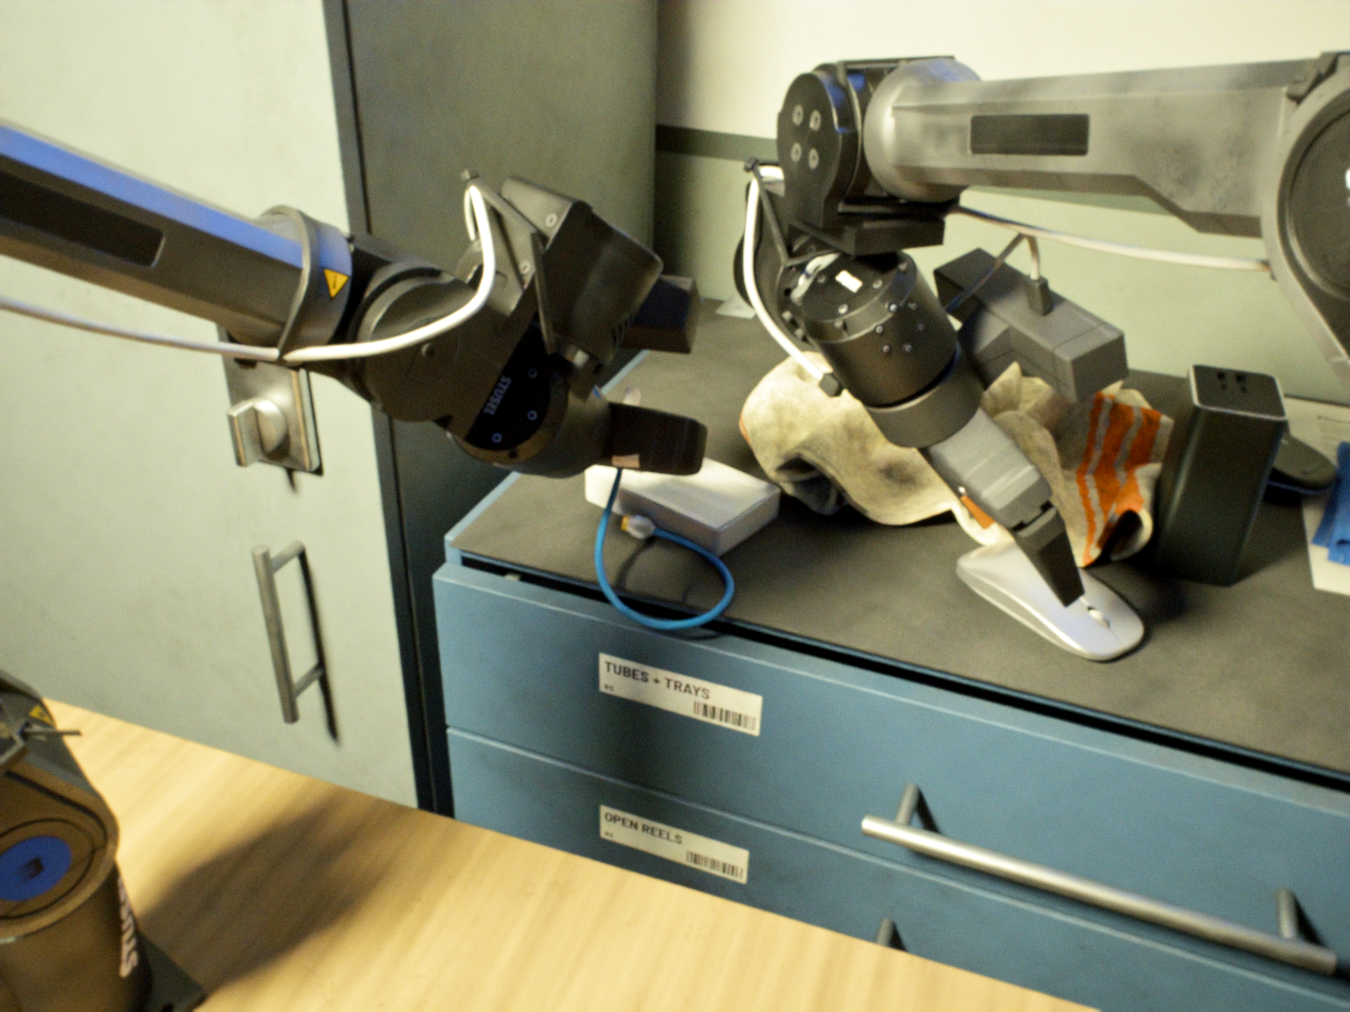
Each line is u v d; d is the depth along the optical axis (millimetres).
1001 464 537
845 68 471
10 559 947
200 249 373
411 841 576
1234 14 873
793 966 520
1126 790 620
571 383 503
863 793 690
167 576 882
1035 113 372
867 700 655
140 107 681
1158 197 333
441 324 427
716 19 1014
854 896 734
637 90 1008
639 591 692
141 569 890
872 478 800
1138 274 986
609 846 798
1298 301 274
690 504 738
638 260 494
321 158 651
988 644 657
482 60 761
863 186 485
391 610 808
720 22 1014
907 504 775
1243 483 677
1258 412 660
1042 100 368
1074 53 924
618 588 697
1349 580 723
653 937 531
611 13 928
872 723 662
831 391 562
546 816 807
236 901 542
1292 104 286
